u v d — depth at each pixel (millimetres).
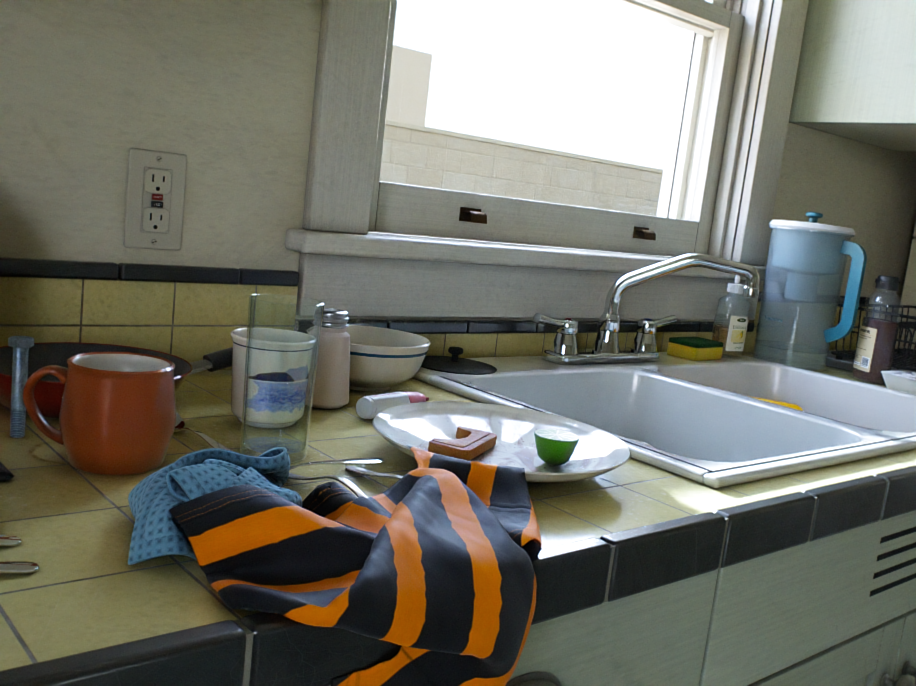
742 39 1815
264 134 1150
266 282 1172
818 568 971
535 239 1562
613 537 704
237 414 906
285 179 1181
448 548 589
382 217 1351
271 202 1174
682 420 1383
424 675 573
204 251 1129
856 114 1775
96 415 704
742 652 899
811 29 1843
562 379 1367
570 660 721
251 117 1134
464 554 590
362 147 1223
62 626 483
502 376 1287
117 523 629
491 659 570
